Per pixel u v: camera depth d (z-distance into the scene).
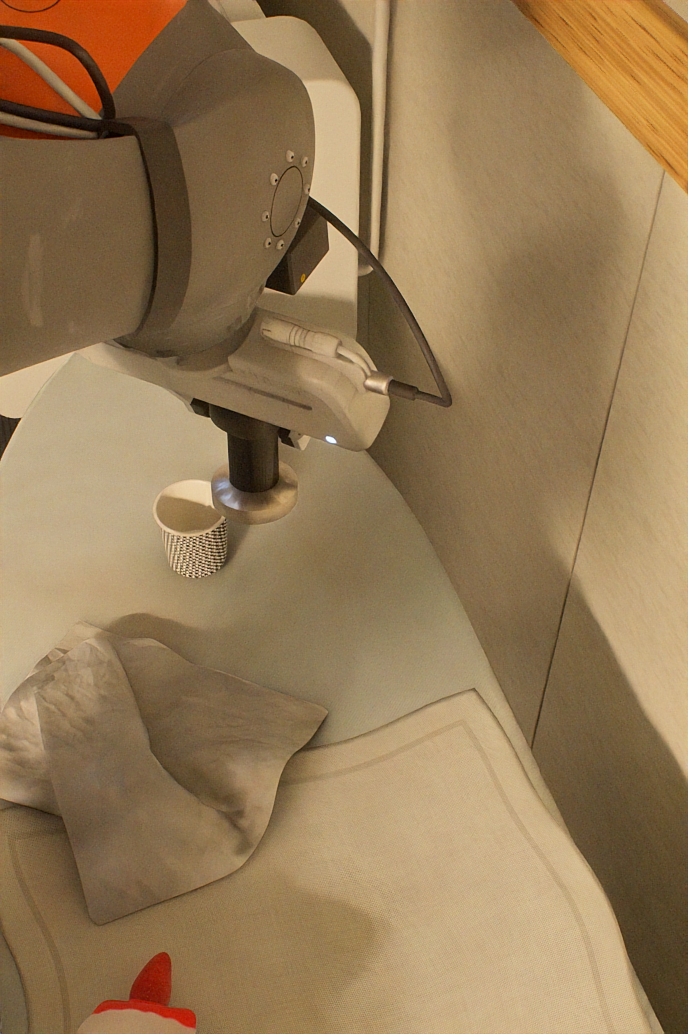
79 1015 0.737
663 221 0.799
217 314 0.570
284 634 0.941
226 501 0.769
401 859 0.809
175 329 0.566
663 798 0.997
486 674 0.916
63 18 0.444
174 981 0.752
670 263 0.802
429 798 0.841
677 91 0.381
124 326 0.448
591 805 1.166
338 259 1.373
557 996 0.746
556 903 0.788
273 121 0.460
